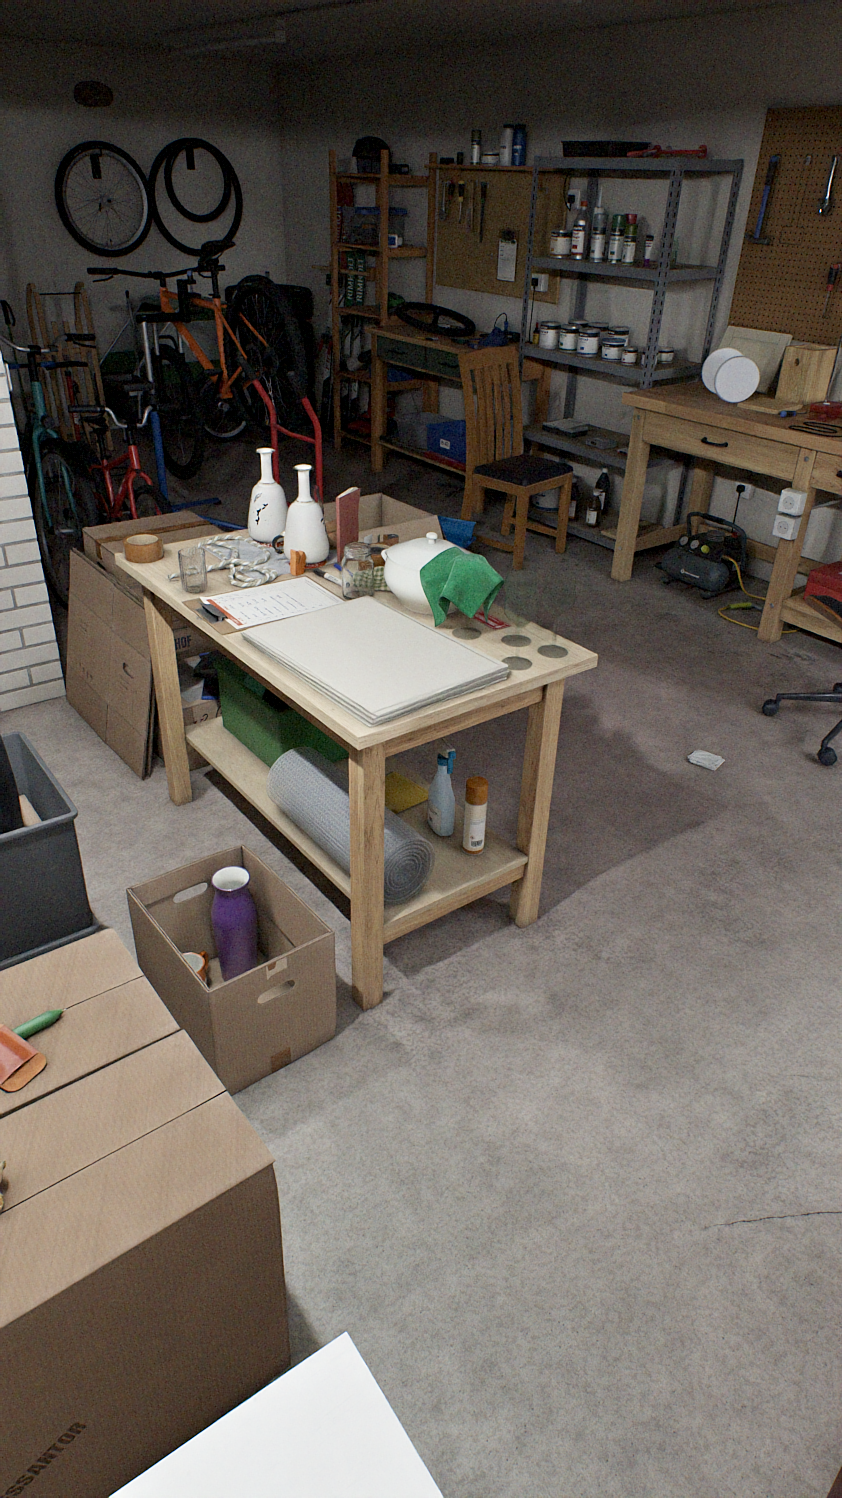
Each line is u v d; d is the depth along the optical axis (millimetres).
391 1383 1593
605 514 5369
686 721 3545
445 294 6098
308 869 2739
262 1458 727
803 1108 2080
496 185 5452
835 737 3470
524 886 2475
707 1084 2126
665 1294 1729
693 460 4957
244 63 6698
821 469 3749
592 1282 1743
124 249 6623
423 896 2279
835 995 2370
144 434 7080
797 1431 1553
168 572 2519
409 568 2251
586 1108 2063
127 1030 1534
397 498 5877
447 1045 2200
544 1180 1914
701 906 2644
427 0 4037
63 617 4210
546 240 5275
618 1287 1737
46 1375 1236
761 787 3171
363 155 5895
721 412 4029
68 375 5768
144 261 6839
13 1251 1225
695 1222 1848
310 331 7166
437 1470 1492
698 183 4505
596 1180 1917
